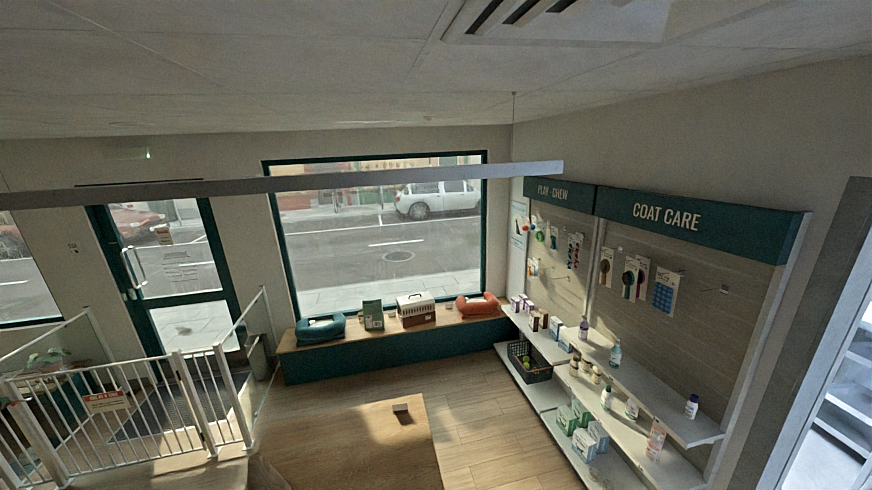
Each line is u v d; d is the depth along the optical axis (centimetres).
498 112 206.6
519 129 303.3
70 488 220.9
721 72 110.8
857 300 106.3
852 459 216.1
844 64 97.4
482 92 128.0
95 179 256.1
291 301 330.3
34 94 95.4
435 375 315.0
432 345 332.6
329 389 302.8
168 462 236.7
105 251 275.6
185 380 217.2
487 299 350.9
